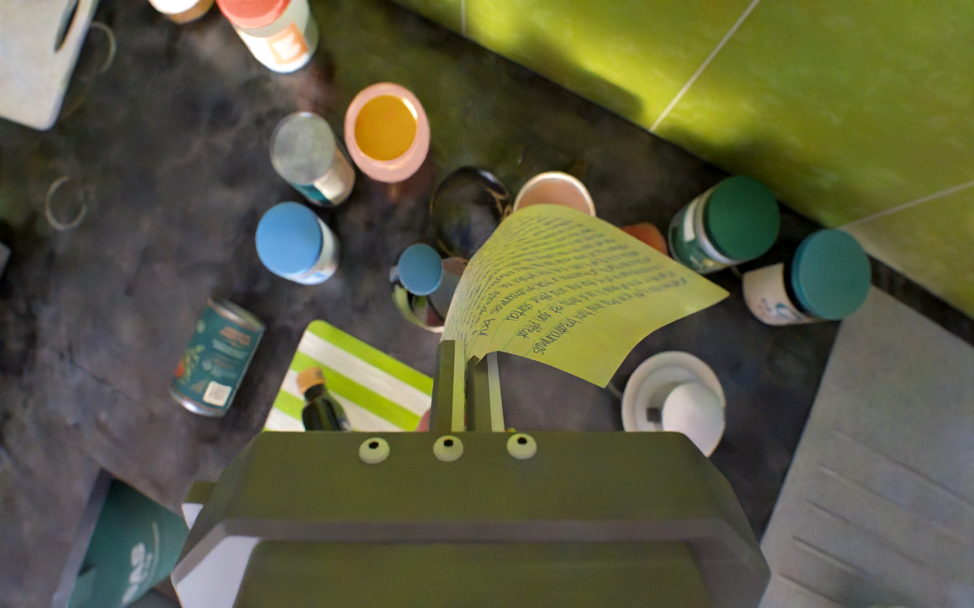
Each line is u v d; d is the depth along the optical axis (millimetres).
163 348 650
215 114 669
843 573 629
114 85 672
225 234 659
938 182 468
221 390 594
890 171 495
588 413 645
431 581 91
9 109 659
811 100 469
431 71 672
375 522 98
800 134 522
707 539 98
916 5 326
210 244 658
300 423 640
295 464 109
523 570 93
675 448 113
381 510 100
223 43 675
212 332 584
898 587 627
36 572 631
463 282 299
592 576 92
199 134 667
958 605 625
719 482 116
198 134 667
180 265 656
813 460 638
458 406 145
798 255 532
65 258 657
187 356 589
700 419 571
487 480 106
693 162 665
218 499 109
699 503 101
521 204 626
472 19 631
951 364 645
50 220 660
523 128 668
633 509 100
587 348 161
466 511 100
